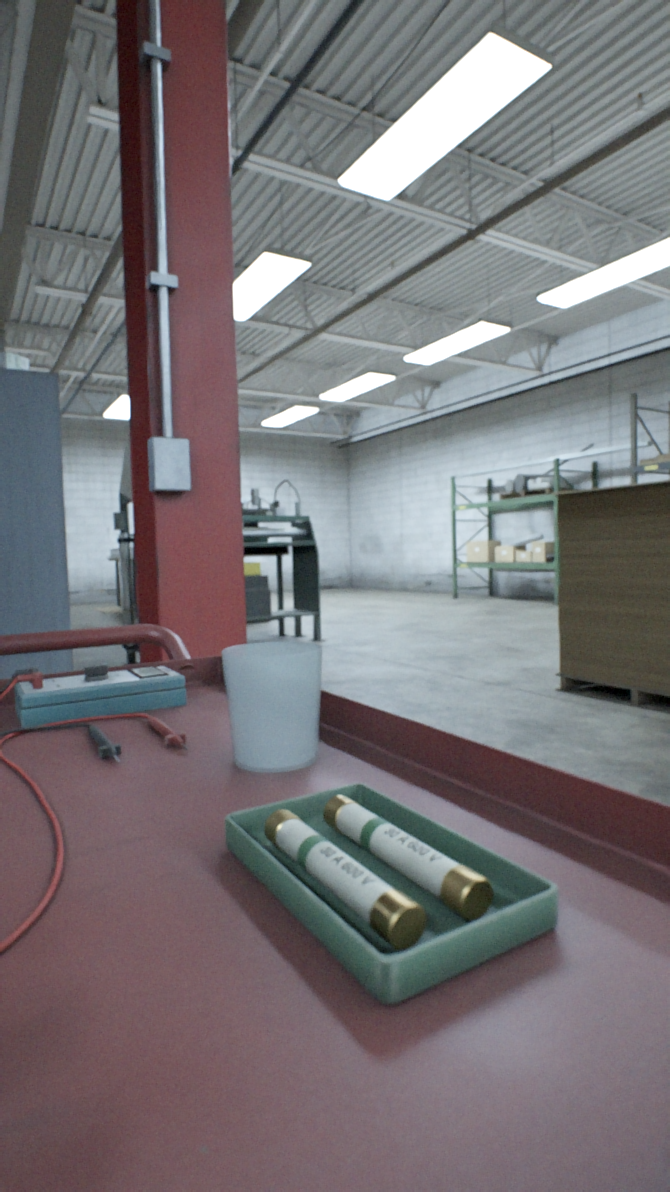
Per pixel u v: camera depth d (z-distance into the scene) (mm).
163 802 458
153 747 593
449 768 489
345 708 617
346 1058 218
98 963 274
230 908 316
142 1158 181
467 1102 198
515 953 273
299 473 17623
